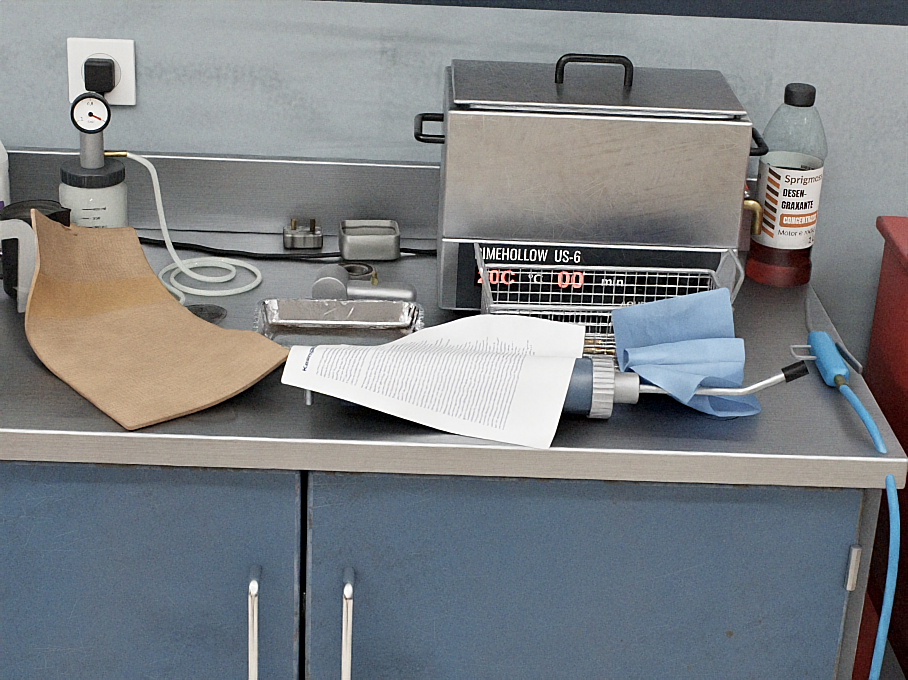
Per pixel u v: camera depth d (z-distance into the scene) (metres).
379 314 1.980
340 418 1.763
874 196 2.279
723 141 1.934
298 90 2.211
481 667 1.847
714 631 1.834
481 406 1.748
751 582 1.811
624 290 1.976
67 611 1.812
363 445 1.719
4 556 1.785
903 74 2.215
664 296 1.982
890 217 2.211
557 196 1.957
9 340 1.904
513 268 1.957
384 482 1.758
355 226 2.216
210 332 1.923
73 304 1.935
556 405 1.749
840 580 1.812
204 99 2.214
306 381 1.745
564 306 1.849
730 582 1.810
